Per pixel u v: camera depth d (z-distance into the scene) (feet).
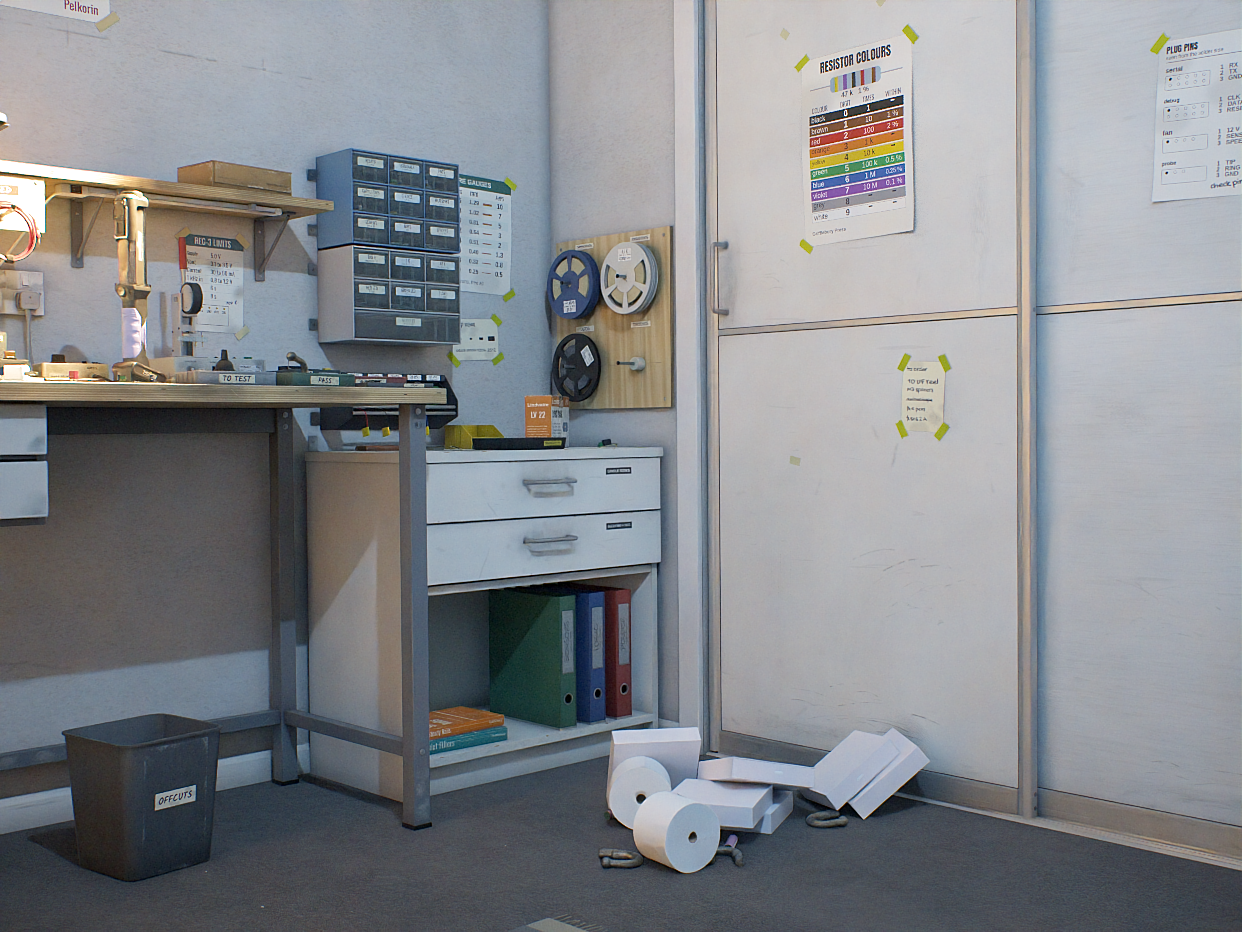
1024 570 9.290
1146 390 8.824
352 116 11.108
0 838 9.155
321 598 10.664
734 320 11.105
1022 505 9.291
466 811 9.706
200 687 10.262
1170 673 8.752
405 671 9.281
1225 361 8.466
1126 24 8.866
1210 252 8.516
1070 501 9.211
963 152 9.587
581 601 11.165
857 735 9.981
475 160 11.955
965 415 9.620
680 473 11.377
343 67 11.047
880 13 10.050
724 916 7.574
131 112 9.860
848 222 10.284
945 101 9.680
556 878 8.240
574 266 12.000
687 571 11.345
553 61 12.466
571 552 10.831
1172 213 8.680
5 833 9.269
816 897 7.867
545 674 11.038
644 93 11.661
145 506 9.959
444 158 11.731
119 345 9.816
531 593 11.401
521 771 10.712
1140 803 8.910
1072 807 9.222
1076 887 7.998
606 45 11.975
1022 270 9.254
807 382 10.595
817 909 7.671
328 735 10.009
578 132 12.251
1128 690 8.952
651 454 11.398
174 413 9.858
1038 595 9.391
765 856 8.628
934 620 9.834
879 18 10.057
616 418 11.985
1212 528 8.544
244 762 10.469
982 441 9.530
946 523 9.747
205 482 10.274
